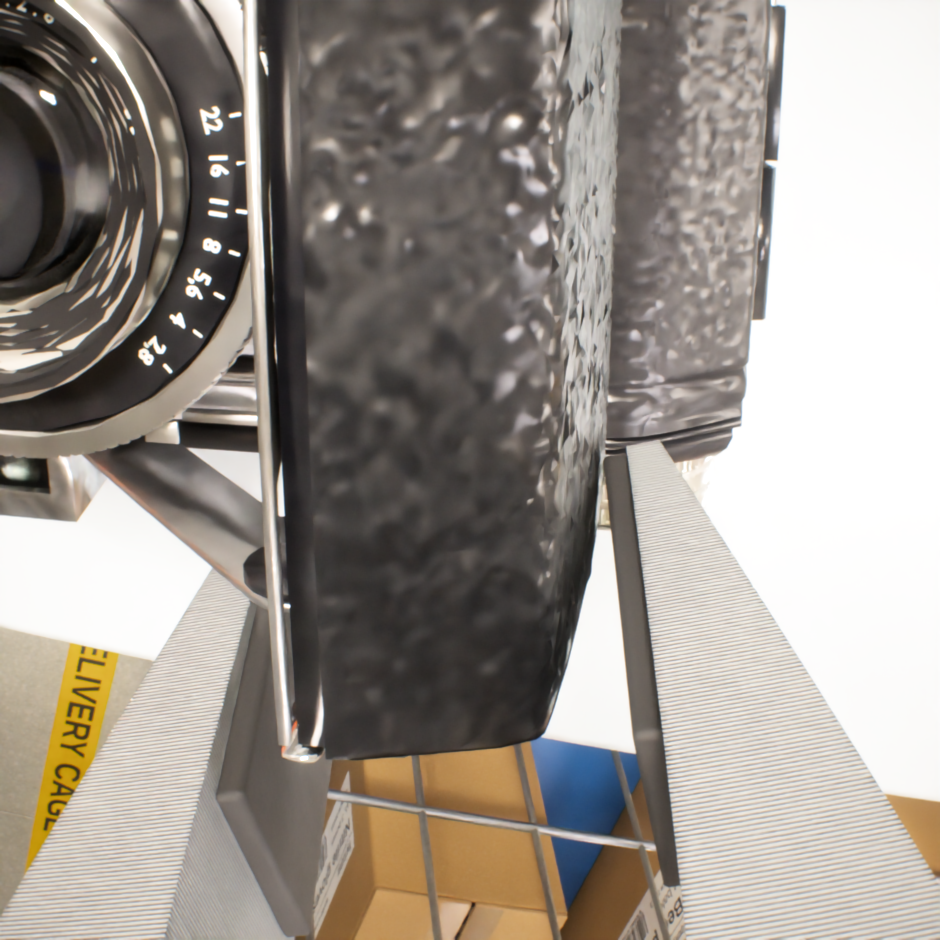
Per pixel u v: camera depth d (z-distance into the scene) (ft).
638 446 0.363
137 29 0.318
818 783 0.246
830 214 0.829
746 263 0.455
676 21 0.407
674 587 0.308
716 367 0.464
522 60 0.231
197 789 0.284
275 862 0.302
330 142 0.231
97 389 0.359
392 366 0.249
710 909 0.227
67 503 0.516
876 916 0.217
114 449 0.407
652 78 0.412
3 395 0.341
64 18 0.299
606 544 0.941
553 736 1.031
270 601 0.268
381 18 0.224
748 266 0.456
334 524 0.260
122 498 0.878
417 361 0.249
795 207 0.824
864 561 0.976
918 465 0.937
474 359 0.251
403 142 0.233
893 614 1.006
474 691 0.279
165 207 0.317
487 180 0.238
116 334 0.329
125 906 0.258
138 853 0.271
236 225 0.335
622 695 1.015
